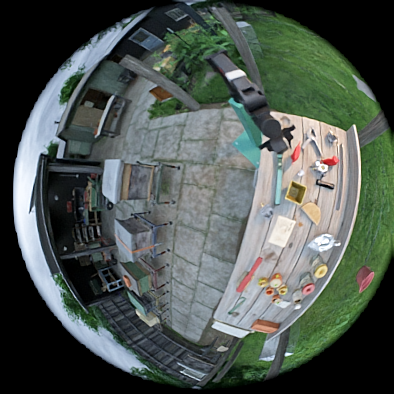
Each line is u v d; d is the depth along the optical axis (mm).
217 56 239
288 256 551
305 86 904
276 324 488
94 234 4145
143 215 2376
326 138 428
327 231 444
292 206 555
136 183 1362
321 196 472
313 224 492
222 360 670
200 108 1727
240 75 247
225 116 1544
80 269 2993
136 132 2599
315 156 479
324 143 440
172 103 1998
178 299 2051
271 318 536
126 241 1431
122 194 1216
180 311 2067
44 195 951
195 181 1772
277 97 1157
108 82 2825
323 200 465
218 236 1622
